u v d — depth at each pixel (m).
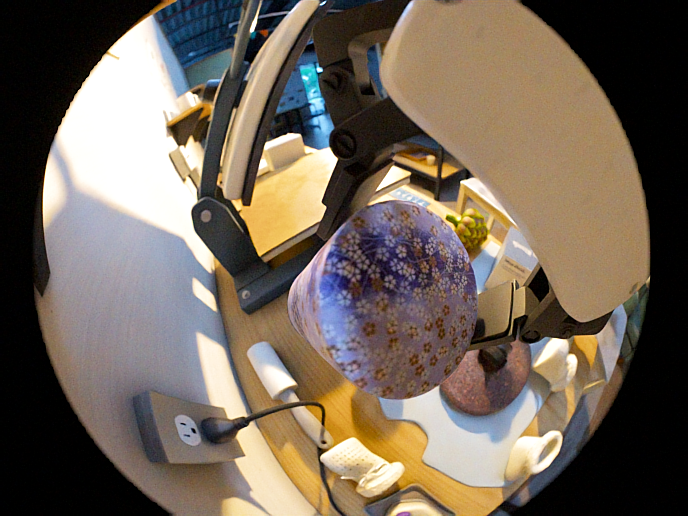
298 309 0.092
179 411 0.097
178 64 0.808
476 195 0.593
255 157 0.234
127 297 0.143
